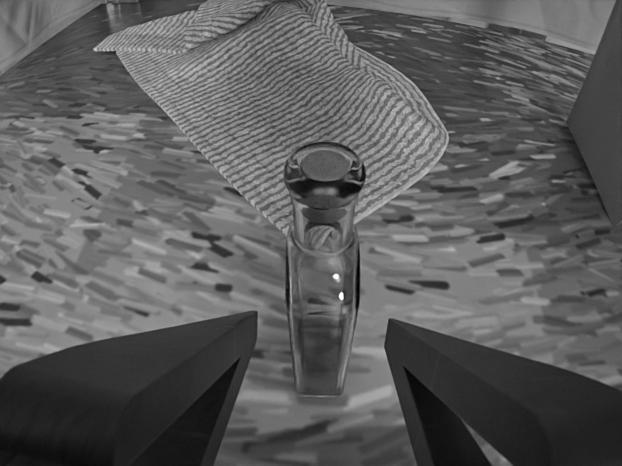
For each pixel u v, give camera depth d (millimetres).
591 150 348
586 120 355
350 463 207
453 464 80
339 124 386
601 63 320
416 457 90
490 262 290
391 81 439
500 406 58
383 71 454
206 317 264
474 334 254
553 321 258
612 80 295
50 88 459
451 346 87
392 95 368
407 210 323
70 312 264
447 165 357
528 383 61
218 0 558
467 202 328
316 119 393
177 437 83
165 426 60
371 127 374
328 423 221
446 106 417
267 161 354
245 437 216
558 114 414
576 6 500
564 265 287
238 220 317
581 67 492
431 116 398
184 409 67
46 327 256
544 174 351
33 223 317
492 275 283
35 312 263
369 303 270
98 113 416
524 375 66
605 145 318
